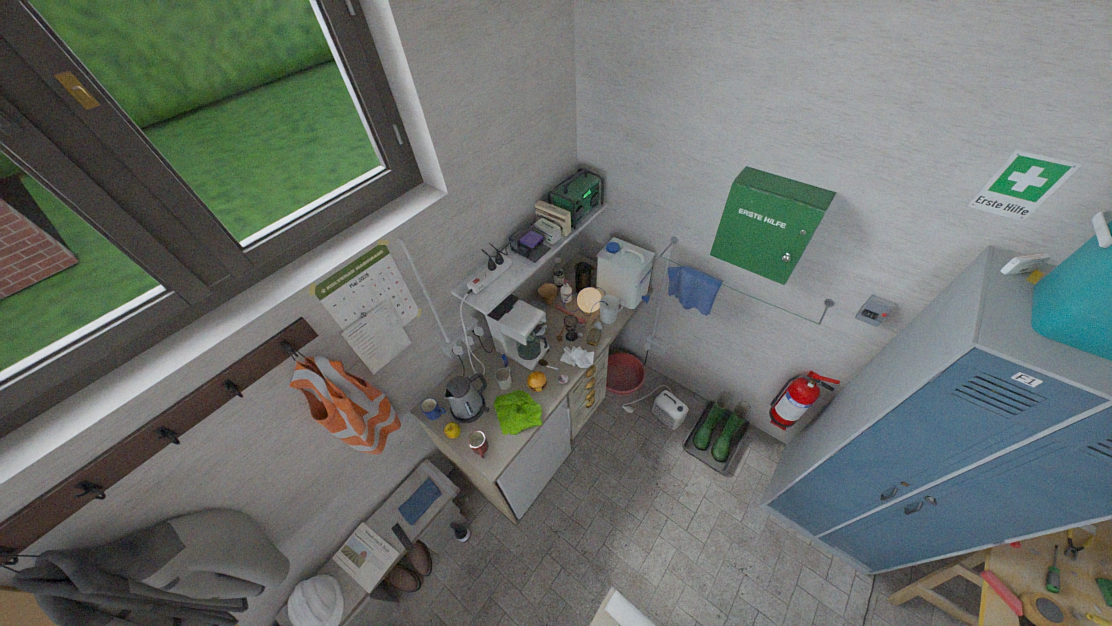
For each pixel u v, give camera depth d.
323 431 1.672
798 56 1.356
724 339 2.461
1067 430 1.108
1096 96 1.032
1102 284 0.972
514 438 1.950
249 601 1.774
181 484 1.293
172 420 1.168
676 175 1.937
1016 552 1.627
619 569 2.335
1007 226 1.303
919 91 1.228
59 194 0.912
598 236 2.572
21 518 0.992
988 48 1.091
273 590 1.866
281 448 1.541
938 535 1.678
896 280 1.621
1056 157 1.141
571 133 2.111
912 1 1.121
